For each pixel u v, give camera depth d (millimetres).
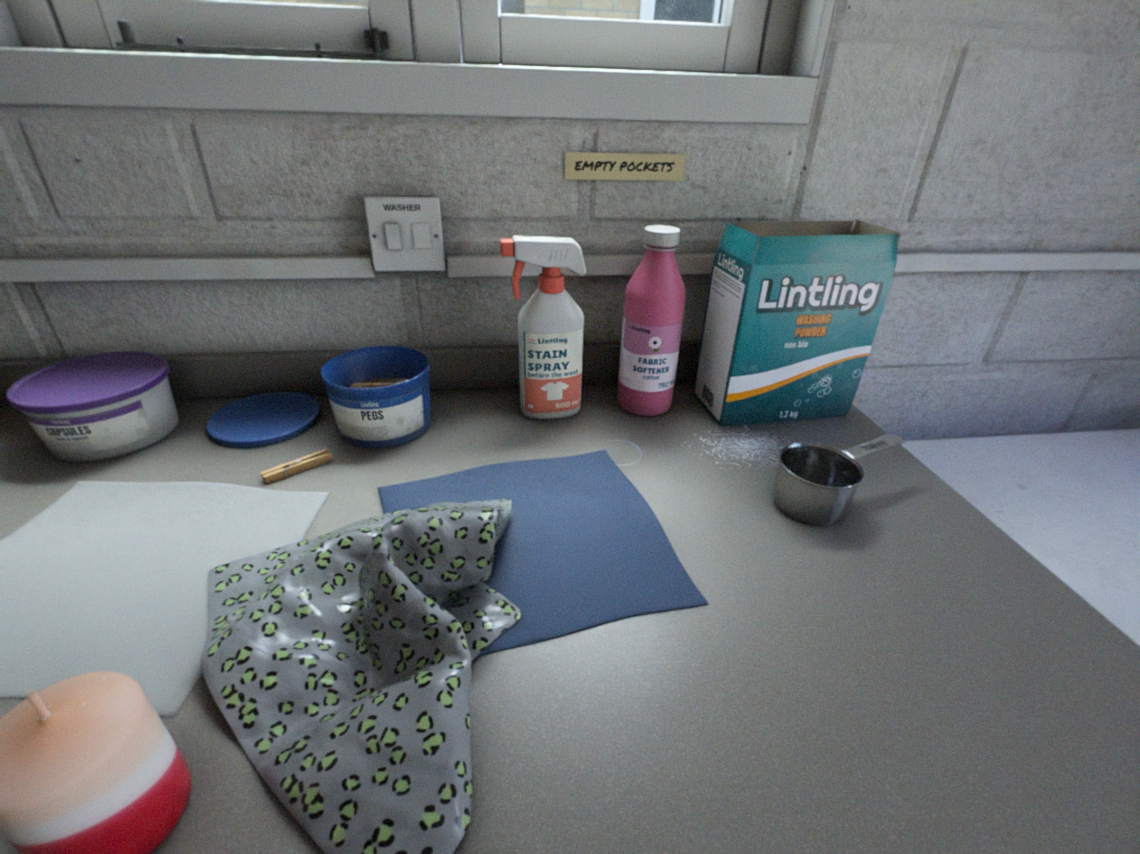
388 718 340
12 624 426
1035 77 693
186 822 315
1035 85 698
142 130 601
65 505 547
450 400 757
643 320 664
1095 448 807
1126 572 591
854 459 563
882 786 342
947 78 684
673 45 675
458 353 756
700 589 476
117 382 618
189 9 599
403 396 627
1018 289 847
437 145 644
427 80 610
